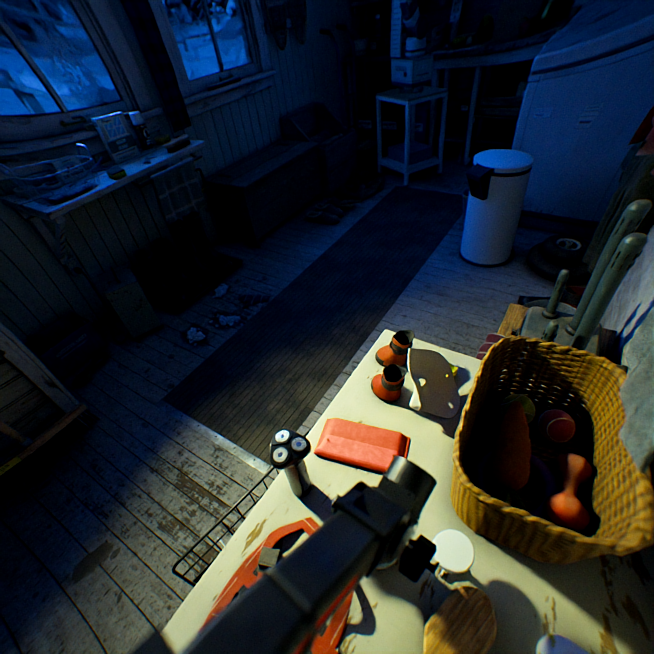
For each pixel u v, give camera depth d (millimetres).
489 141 3214
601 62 1892
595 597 561
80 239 2034
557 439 688
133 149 1998
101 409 1775
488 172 1877
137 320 2043
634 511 494
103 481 1492
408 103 2750
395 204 2988
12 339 1339
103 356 2008
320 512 689
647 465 424
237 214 2627
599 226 1602
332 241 2687
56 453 1491
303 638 256
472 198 2073
